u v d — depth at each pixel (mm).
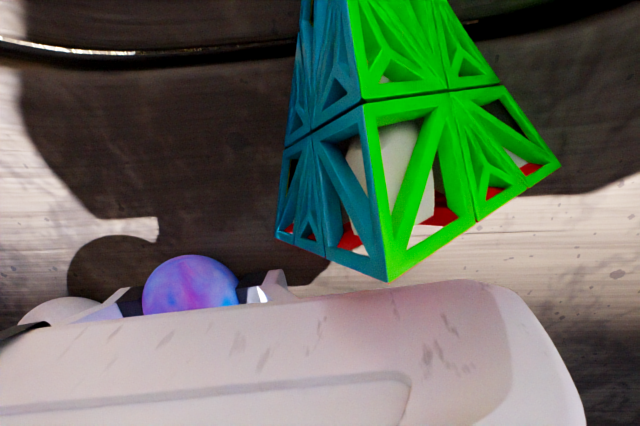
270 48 124
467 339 77
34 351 101
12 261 166
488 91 101
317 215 94
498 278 155
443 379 69
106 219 148
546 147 118
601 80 107
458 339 79
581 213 133
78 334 106
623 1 103
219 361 85
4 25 112
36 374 91
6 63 119
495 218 137
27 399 83
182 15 104
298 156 118
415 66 81
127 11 105
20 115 125
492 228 140
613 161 121
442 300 93
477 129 92
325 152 87
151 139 126
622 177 124
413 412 64
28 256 163
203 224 147
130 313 149
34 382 89
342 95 84
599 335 171
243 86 114
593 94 109
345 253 78
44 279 172
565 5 117
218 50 130
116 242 155
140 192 140
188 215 145
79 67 120
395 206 72
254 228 147
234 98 116
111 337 102
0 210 149
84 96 119
